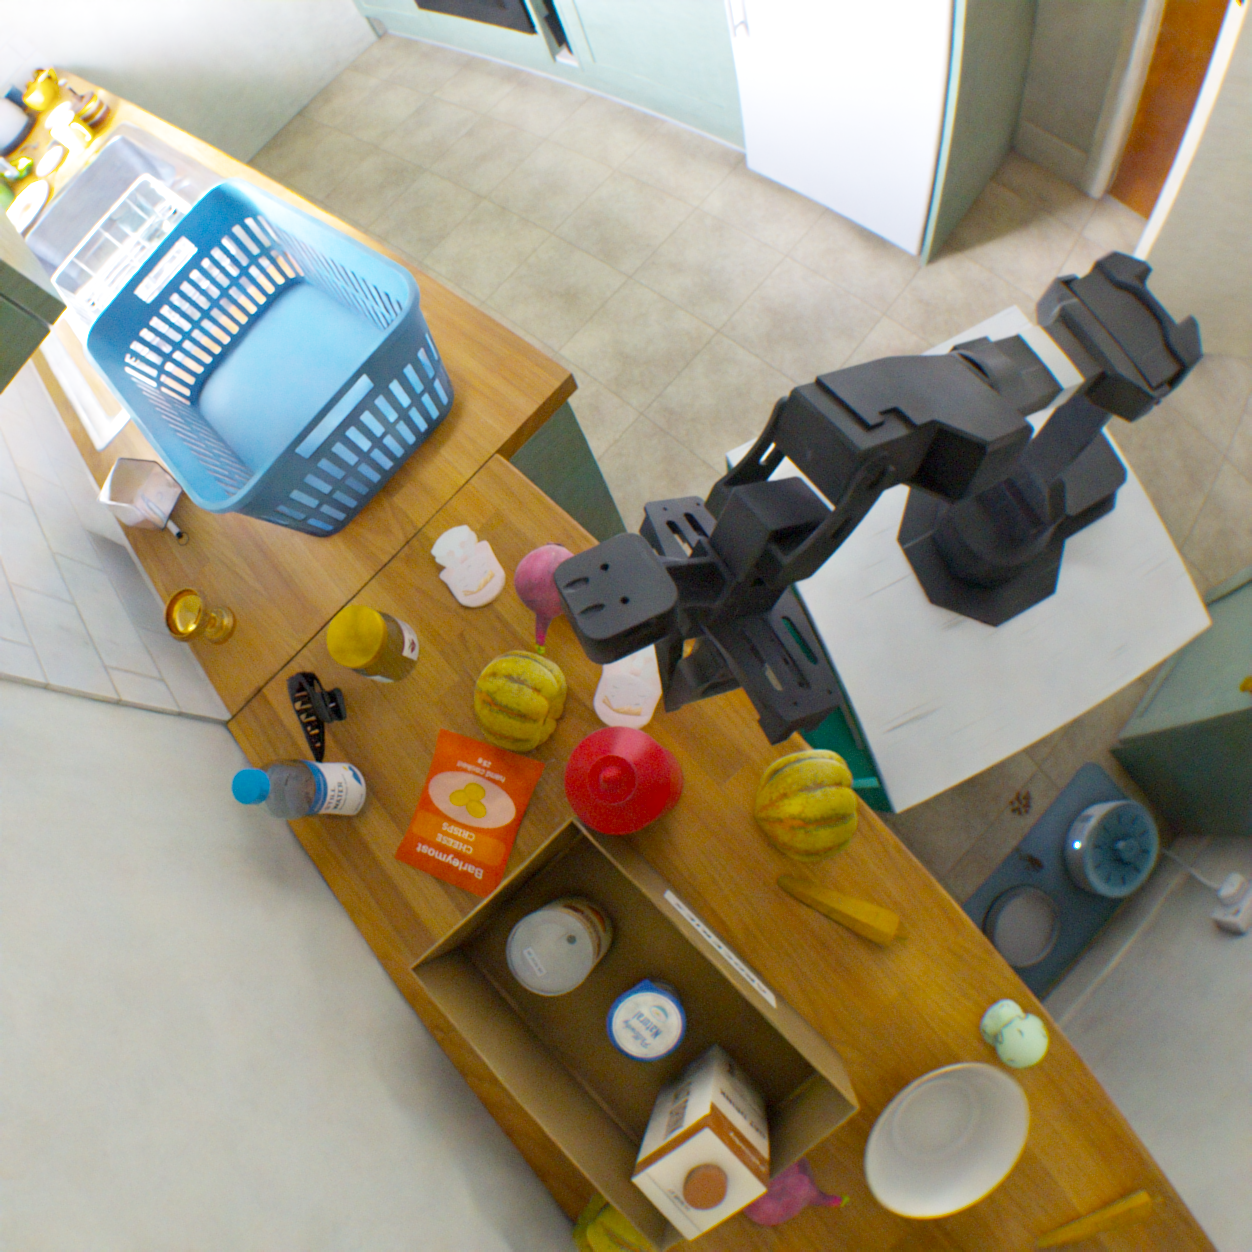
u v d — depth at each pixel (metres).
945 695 0.620
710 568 0.314
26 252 0.482
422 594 0.827
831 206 1.516
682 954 0.568
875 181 1.310
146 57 2.344
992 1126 0.343
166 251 0.969
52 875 0.491
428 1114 0.549
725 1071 0.469
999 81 1.013
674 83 1.652
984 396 0.251
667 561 0.307
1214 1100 0.291
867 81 1.091
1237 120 0.455
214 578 0.991
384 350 0.704
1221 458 0.880
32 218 1.722
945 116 1.010
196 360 1.100
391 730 0.793
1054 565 0.577
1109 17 0.746
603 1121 0.523
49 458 1.129
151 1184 0.327
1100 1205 0.247
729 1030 0.521
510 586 0.776
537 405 0.826
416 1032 0.649
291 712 0.864
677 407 1.648
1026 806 1.000
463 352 0.901
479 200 2.164
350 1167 0.438
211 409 1.096
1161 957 0.607
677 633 0.376
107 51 2.251
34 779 0.561
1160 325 0.267
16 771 0.551
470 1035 0.532
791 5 1.085
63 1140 0.317
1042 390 0.267
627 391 1.727
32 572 0.810
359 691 0.828
